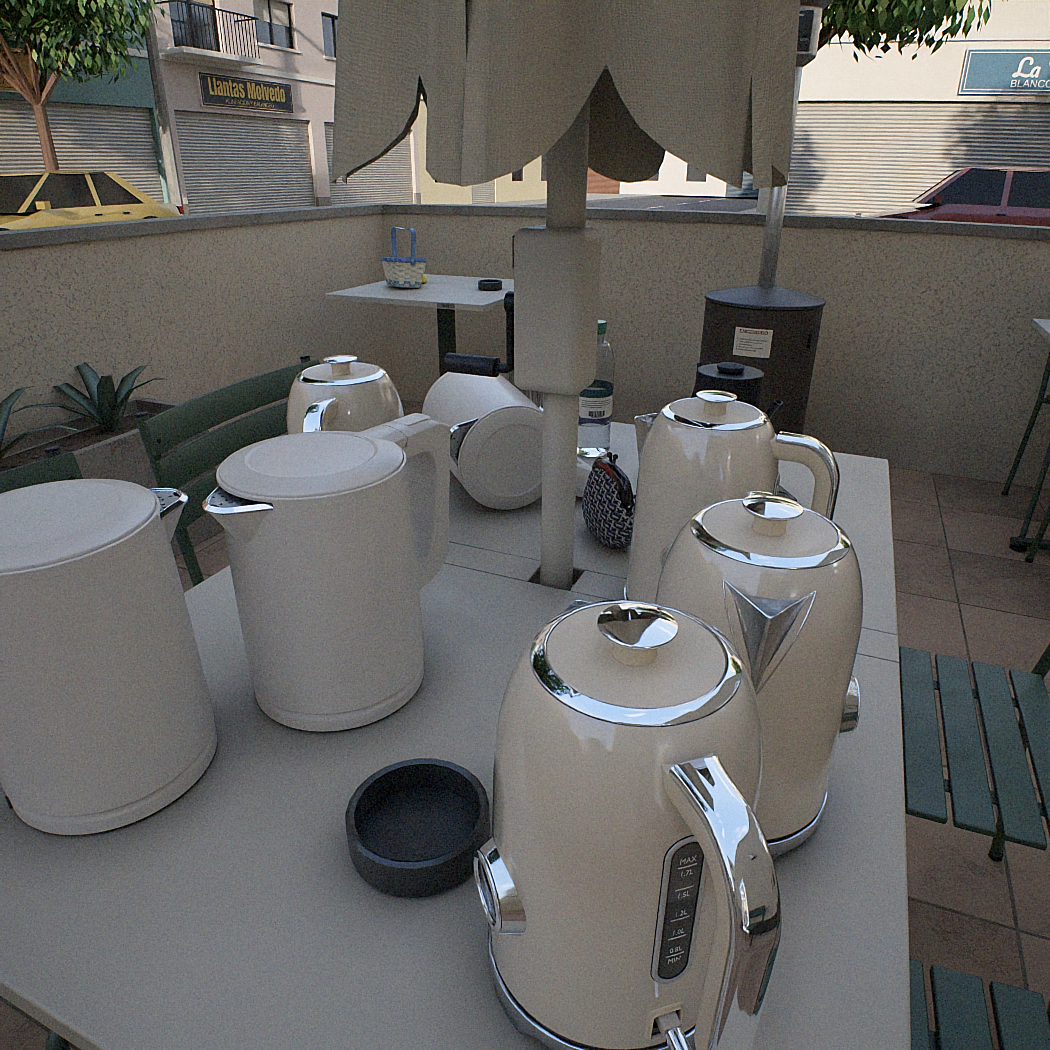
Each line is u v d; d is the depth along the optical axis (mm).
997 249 2804
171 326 2717
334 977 430
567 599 822
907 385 3132
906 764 1004
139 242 2523
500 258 3636
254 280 3060
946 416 3118
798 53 2327
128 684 492
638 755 303
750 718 329
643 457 715
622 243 3373
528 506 1049
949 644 2038
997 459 3103
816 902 477
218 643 740
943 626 2120
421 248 3782
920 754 1021
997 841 1360
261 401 1423
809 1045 394
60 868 494
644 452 714
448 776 549
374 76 591
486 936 456
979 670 1197
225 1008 411
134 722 503
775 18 608
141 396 2652
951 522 2764
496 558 908
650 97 518
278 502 530
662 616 344
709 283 3292
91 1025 399
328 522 542
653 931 334
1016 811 924
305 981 427
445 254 3743
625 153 848
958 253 2863
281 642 583
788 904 476
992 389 3006
